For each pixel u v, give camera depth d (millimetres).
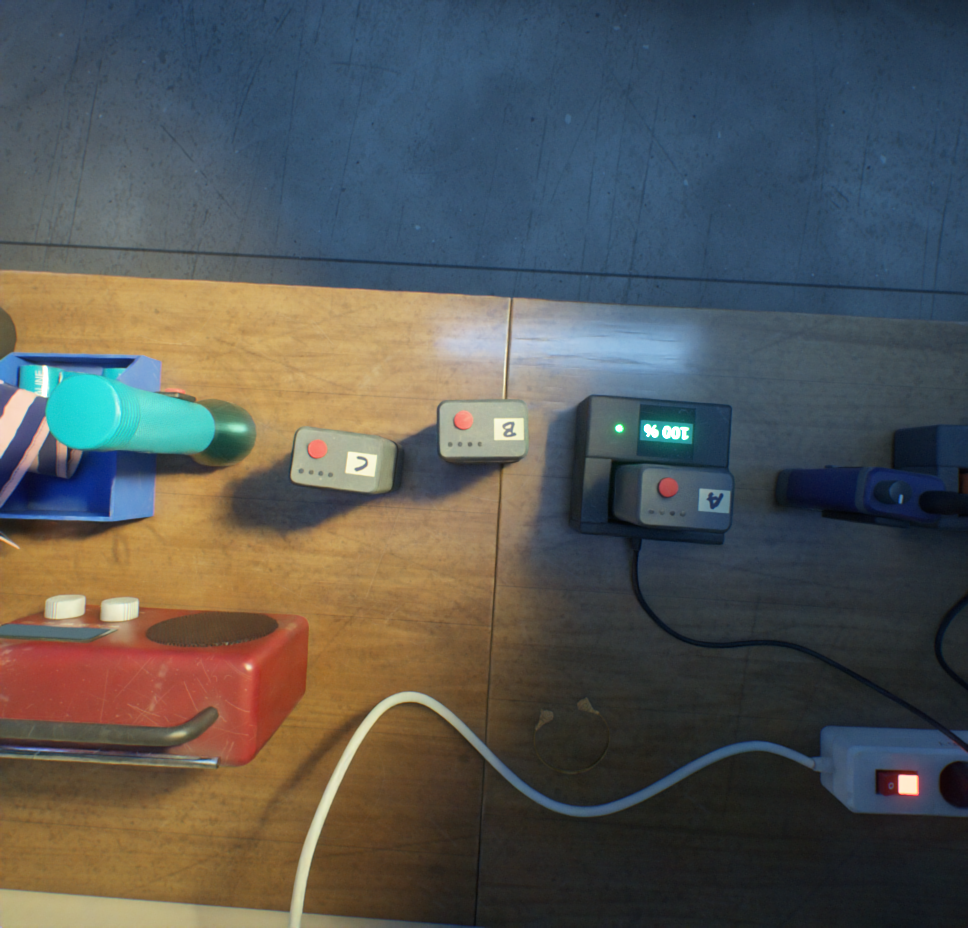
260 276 1474
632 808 525
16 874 534
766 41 1475
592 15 1487
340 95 1491
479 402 426
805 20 1475
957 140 1453
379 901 526
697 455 478
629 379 542
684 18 1482
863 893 517
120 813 534
